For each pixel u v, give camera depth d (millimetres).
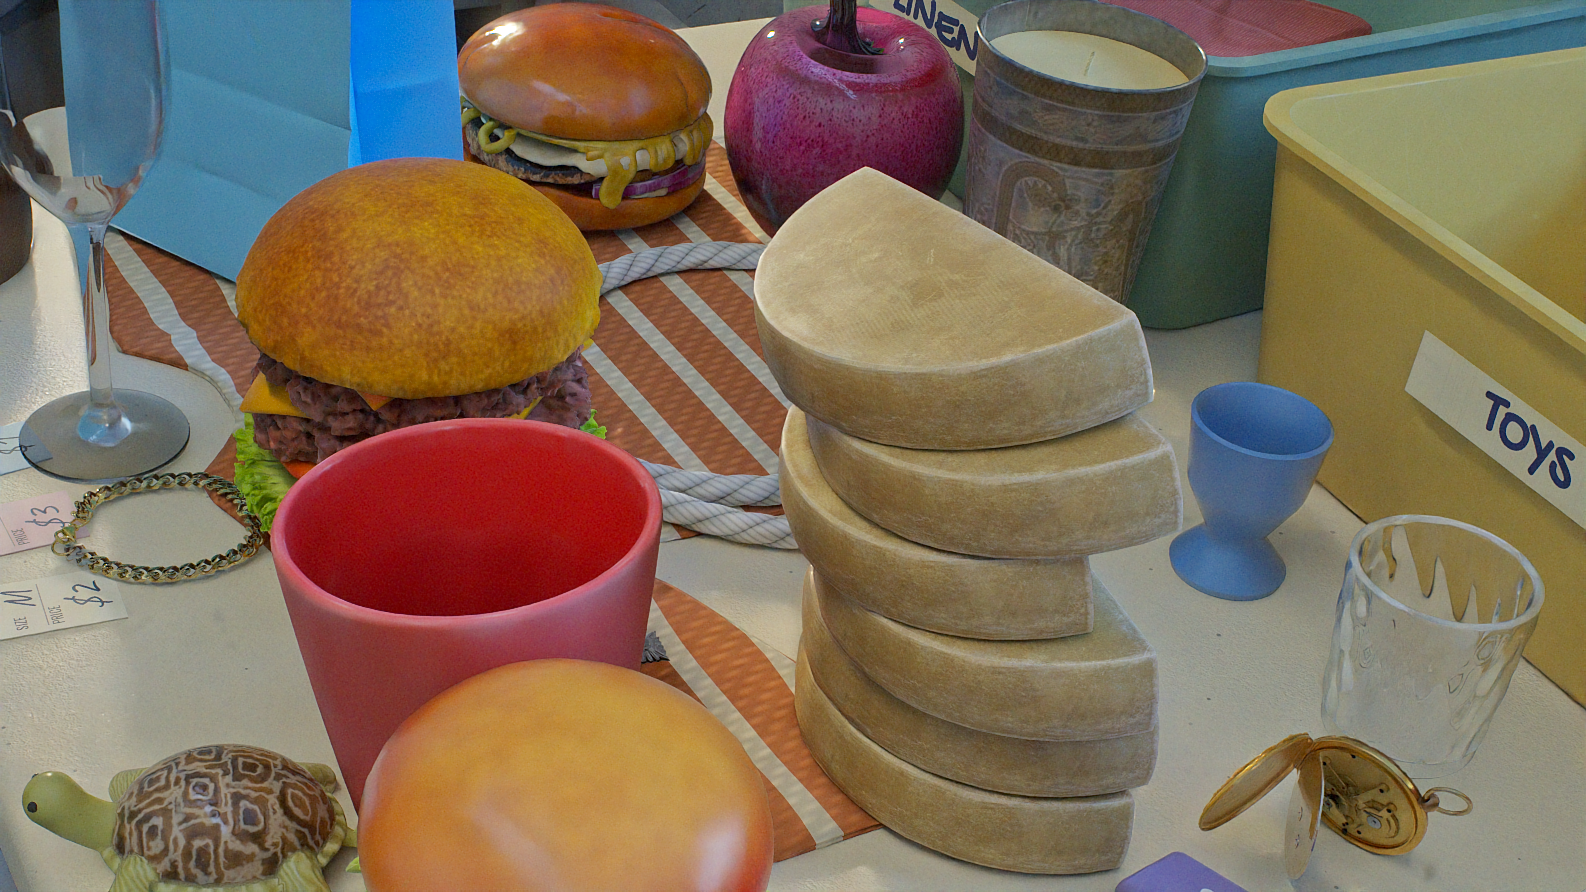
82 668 723
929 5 1018
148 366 870
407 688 611
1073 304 608
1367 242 815
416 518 691
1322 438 798
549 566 699
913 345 611
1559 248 966
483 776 549
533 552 699
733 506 829
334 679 623
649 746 562
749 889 557
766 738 724
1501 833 725
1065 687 631
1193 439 797
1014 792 668
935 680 643
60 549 772
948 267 638
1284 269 862
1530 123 924
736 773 572
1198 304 963
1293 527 857
